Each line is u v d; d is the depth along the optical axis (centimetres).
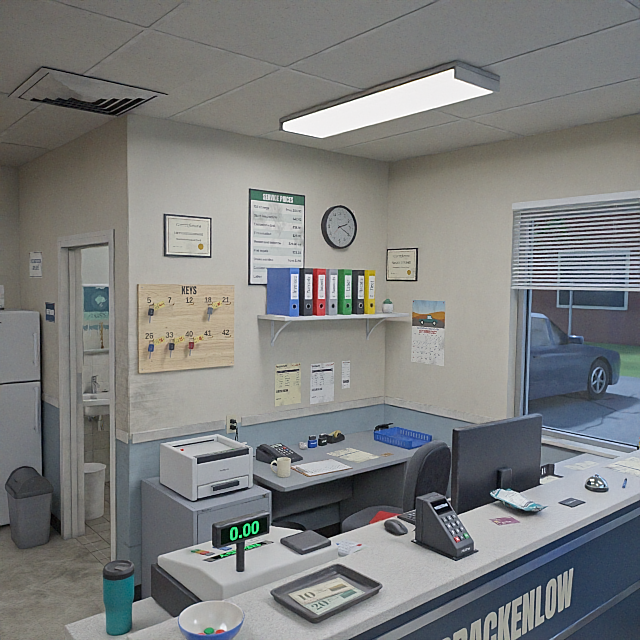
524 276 377.8
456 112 328.8
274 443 413.3
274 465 374.7
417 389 451.3
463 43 234.7
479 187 405.1
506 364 393.4
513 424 242.3
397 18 212.8
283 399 415.8
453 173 420.8
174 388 364.6
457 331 422.1
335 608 143.6
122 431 353.5
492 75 266.3
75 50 247.2
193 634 126.6
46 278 458.4
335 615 144.7
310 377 429.6
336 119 319.0
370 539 229.4
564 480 247.4
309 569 167.7
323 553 175.4
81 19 217.7
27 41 238.5
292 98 308.0
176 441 350.7
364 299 424.2
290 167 409.0
